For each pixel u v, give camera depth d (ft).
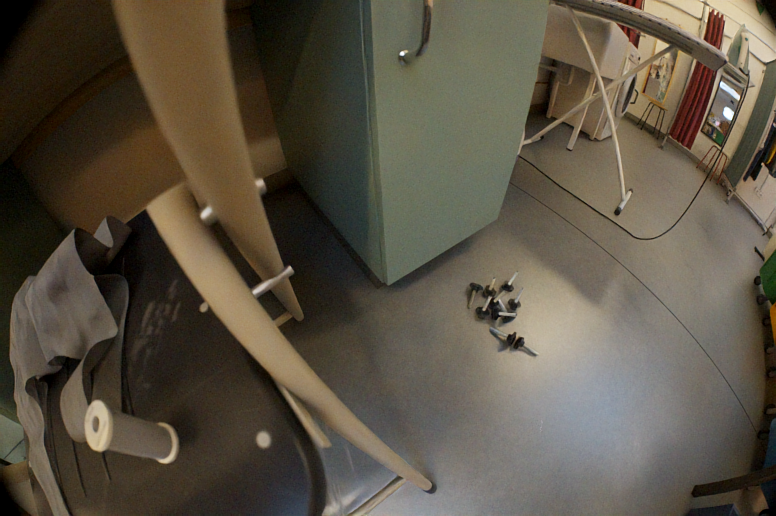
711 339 1.568
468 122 1.288
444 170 1.447
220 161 0.193
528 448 1.368
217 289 0.293
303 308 2.129
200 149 0.166
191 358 0.405
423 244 1.848
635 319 1.911
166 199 0.224
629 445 1.203
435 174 1.424
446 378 1.743
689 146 4.692
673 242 2.624
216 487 0.260
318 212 2.794
